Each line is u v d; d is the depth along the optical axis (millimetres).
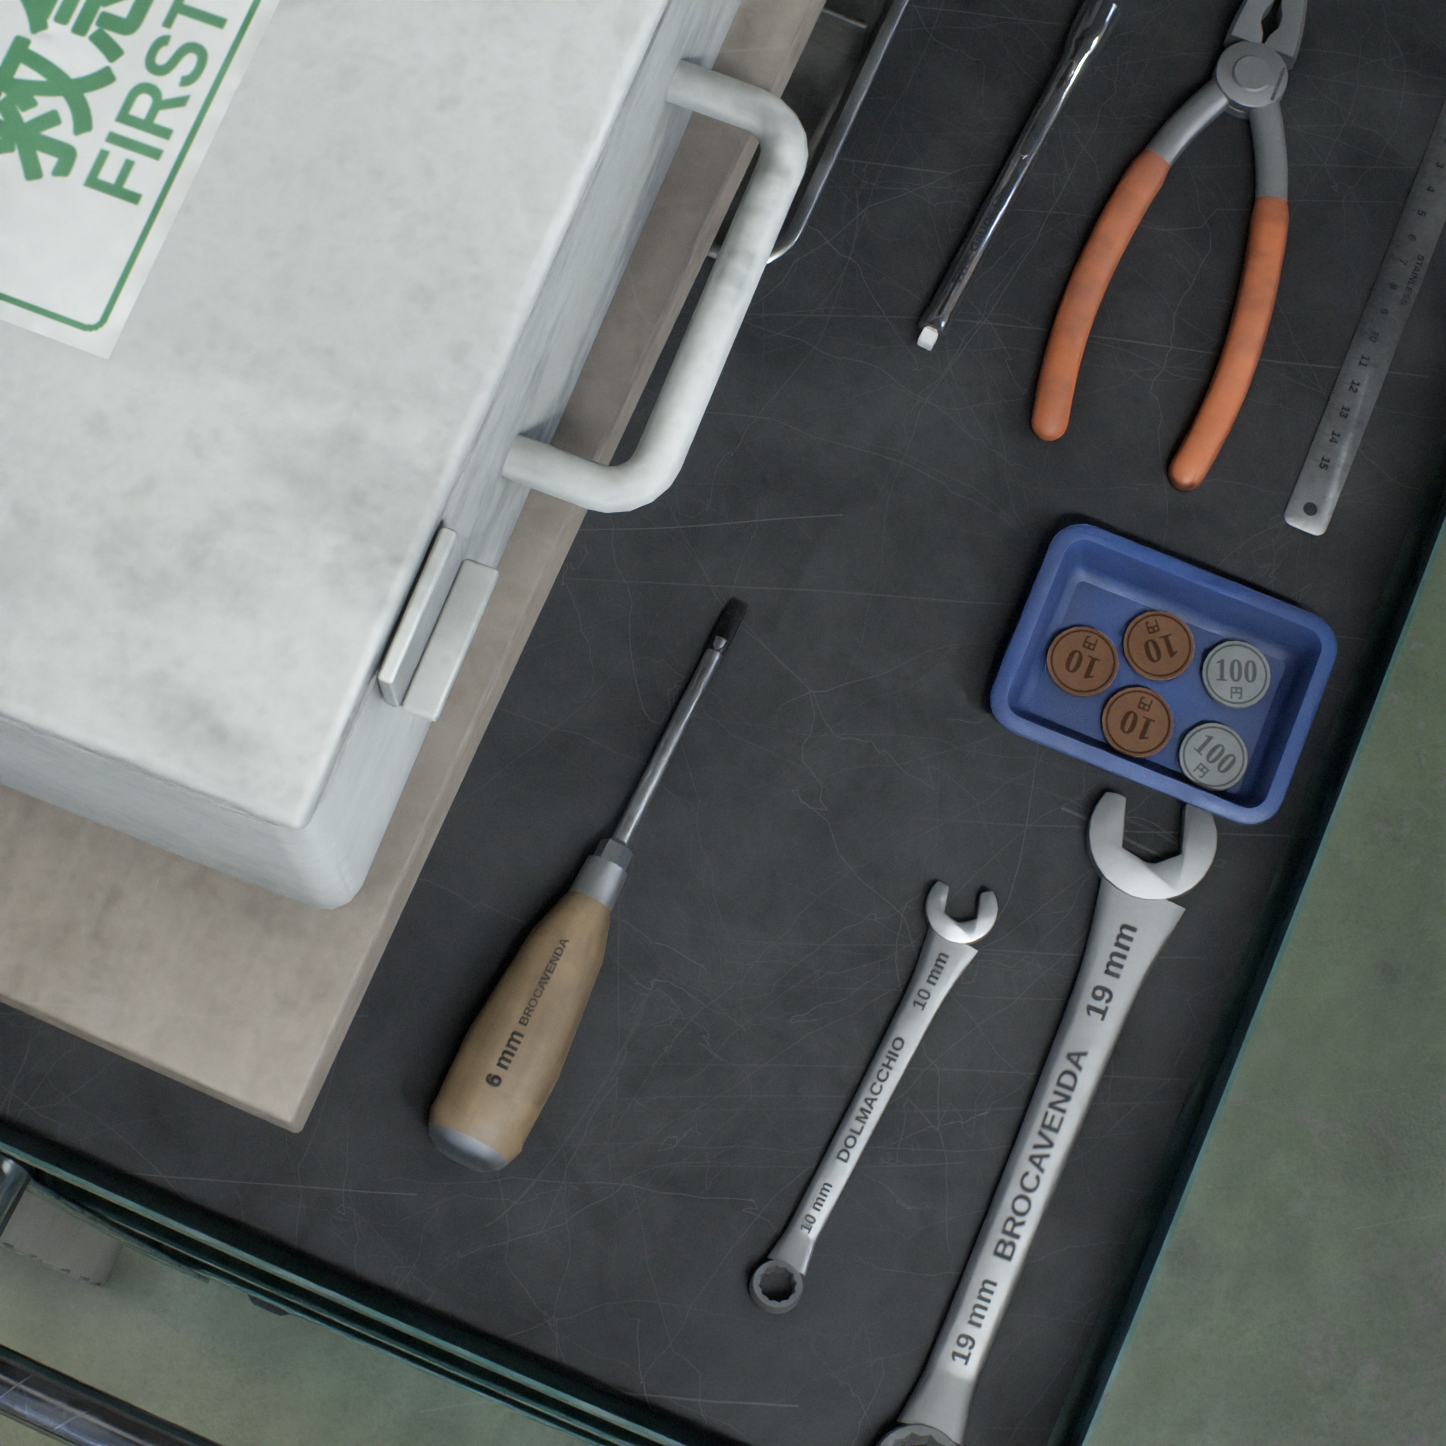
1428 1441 1746
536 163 618
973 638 1060
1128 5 1120
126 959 667
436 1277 1002
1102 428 1079
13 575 594
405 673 602
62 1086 1014
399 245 613
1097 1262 1009
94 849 673
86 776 621
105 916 669
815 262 1092
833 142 1071
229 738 588
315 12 625
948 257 1093
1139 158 1095
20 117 617
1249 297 1082
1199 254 1097
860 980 1030
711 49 711
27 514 597
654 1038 1023
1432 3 1124
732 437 1075
